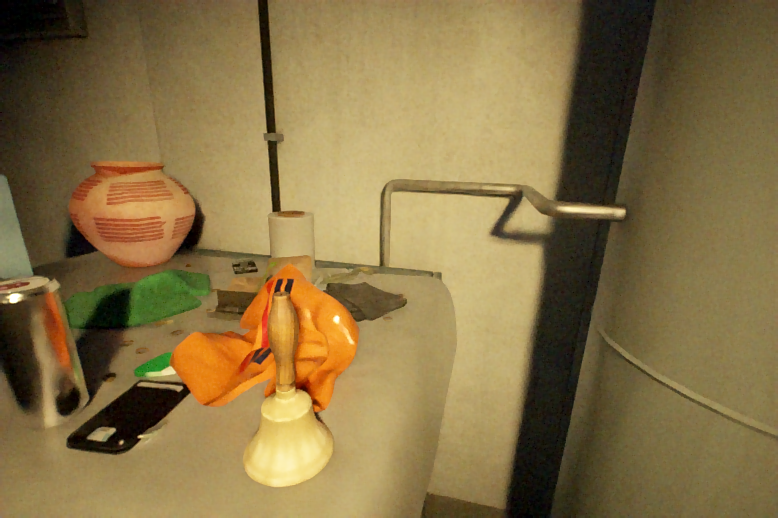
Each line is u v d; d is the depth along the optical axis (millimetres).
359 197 950
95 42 1001
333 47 861
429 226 928
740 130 355
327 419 390
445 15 789
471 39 791
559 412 989
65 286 732
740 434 383
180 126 1013
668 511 454
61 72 1053
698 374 408
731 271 372
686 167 406
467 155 859
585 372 616
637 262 478
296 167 967
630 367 489
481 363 1002
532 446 1038
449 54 809
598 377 560
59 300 358
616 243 532
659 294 444
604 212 516
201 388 412
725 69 364
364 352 518
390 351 517
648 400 464
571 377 953
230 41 914
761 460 374
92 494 303
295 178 977
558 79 774
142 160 1073
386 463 353
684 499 436
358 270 847
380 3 812
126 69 1002
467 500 1147
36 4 939
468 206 892
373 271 852
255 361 404
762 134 341
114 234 761
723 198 373
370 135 899
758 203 348
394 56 836
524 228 876
